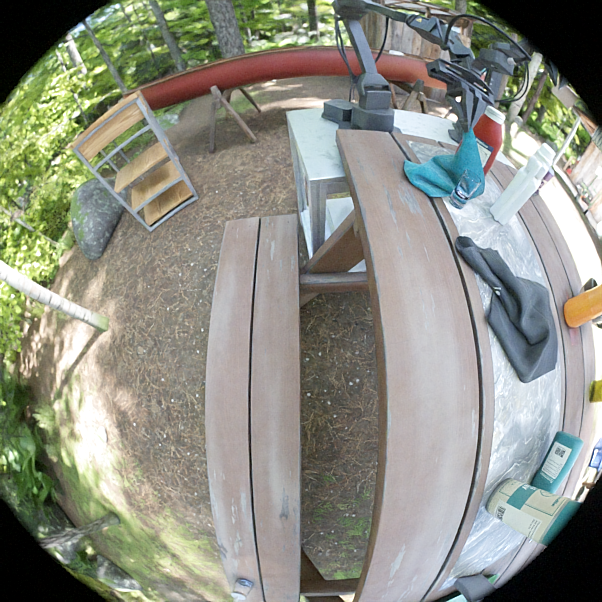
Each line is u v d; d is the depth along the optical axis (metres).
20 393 0.754
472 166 0.224
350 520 0.627
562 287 0.192
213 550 0.569
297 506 0.391
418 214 0.278
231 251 0.677
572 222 0.979
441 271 0.242
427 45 1.008
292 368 0.530
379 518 0.147
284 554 0.317
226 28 1.334
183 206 1.406
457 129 0.466
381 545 0.125
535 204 0.269
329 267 0.624
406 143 0.353
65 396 0.983
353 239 0.482
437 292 0.234
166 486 0.750
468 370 0.195
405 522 0.136
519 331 0.191
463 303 0.224
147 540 0.543
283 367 0.533
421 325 0.223
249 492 0.416
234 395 0.520
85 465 0.759
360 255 0.553
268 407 0.501
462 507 0.123
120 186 0.963
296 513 0.382
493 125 0.171
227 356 0.559
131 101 0.539
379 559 0.113
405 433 0.184
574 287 0.182
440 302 0.229
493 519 0.088
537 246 0.232
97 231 1.287
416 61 0.754
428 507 0.139
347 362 0.919
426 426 0.182
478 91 0.123
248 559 0.308
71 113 2.119
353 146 0.354
